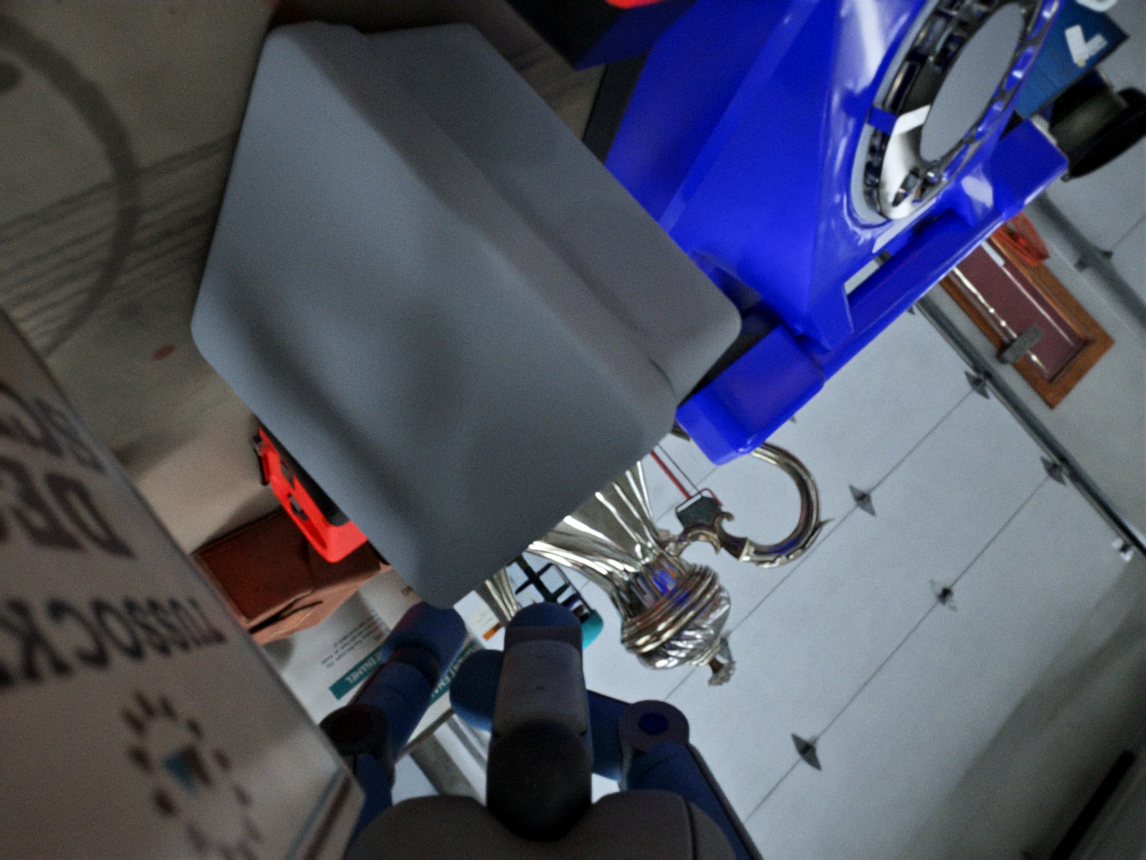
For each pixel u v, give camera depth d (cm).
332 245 14.3
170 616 6.9
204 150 14.3
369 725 20.8
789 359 26.1
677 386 13.5
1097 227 449.3
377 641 54.5
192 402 23.1
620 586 46.7
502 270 12.2
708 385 25.2
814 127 19.0
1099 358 427.7
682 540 48.1
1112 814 345.4
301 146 13.5
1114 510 390.2
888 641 351.3
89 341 16.9
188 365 20.9
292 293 15.7
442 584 17.9
